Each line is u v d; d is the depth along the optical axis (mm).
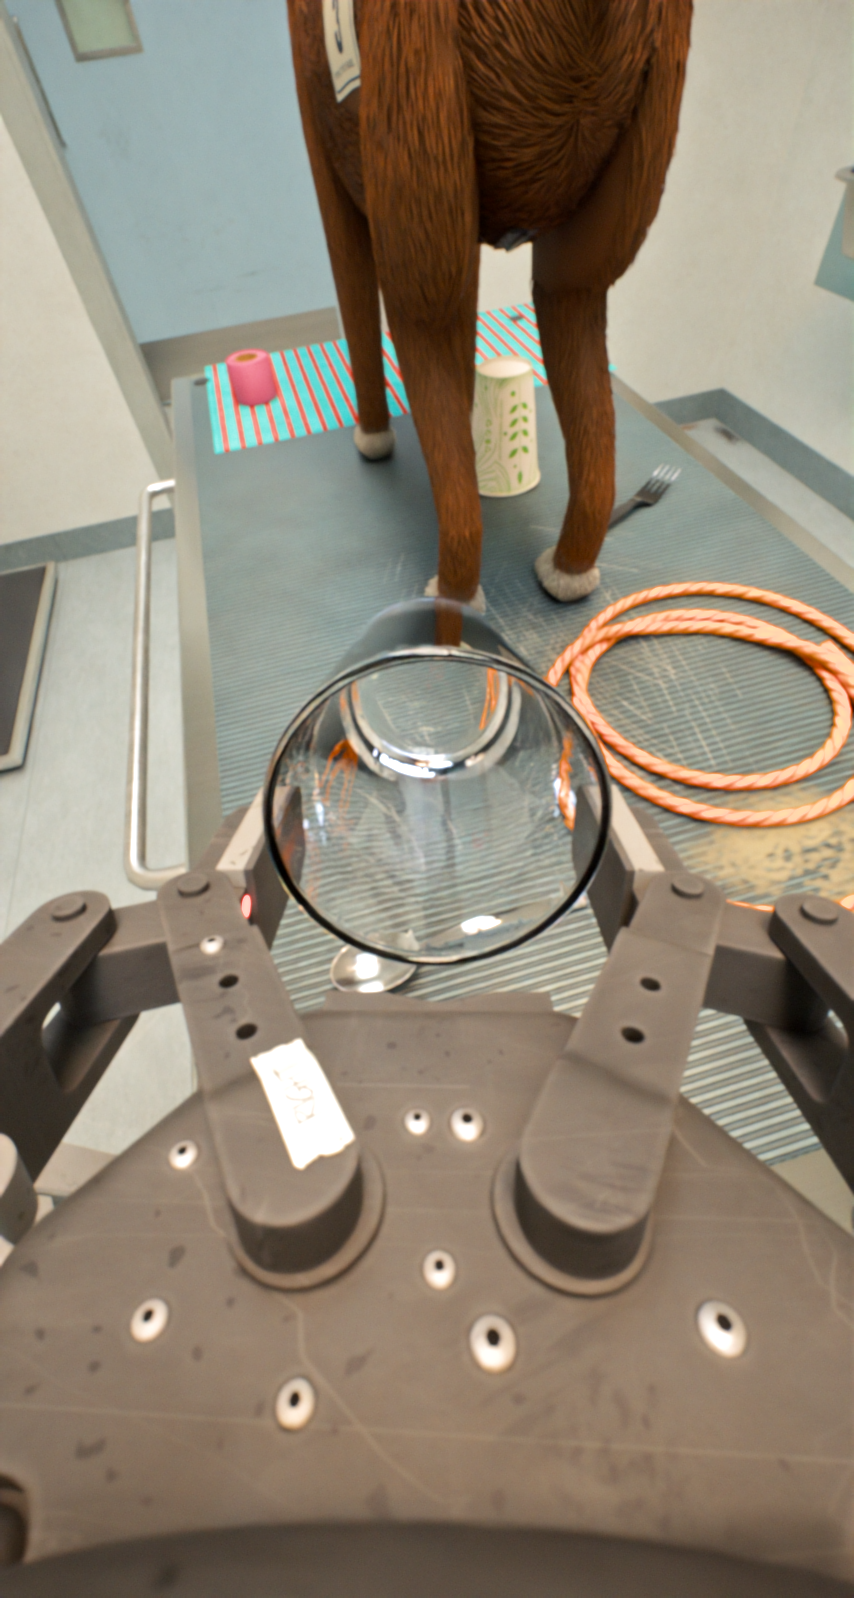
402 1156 64
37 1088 84
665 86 287
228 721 491
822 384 1979
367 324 605
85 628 2012
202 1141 66
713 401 2438
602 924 126
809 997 96
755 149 1866
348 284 577
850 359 1864
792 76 1760
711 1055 315
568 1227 51
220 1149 56
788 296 2017
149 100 2306
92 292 1725
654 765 418
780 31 1683
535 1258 55
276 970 80
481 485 658
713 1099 304
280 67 2326
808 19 1679
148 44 2207
